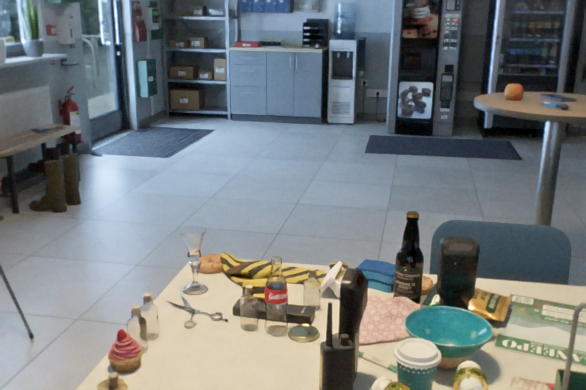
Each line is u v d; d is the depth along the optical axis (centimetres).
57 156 490.4
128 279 342.3
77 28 595.5
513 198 492.0
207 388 120.2
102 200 475.6
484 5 744.4
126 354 124.0
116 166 572.2
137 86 728.9
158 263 363.4
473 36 756.5
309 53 746.0
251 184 521.2
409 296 151.9
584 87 714.7
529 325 144.1
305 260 370.1
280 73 759.2
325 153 630.0
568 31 647.9
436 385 122.0
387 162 597.7
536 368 128.1
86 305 312.9
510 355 132.7
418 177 547.7
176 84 839.3
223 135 707.9
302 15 786.1
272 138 695.7
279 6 767.0
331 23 782.5
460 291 136.9
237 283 163.8
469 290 136.6
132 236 404.4
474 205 474.0
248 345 135.4
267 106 773.9
